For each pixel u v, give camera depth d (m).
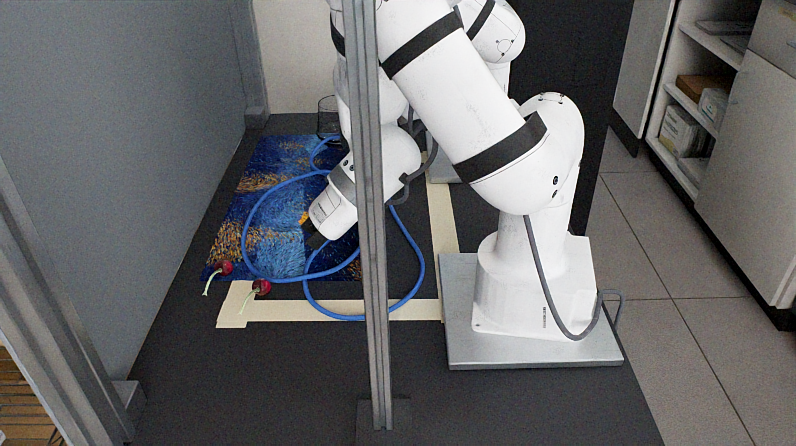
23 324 0.450
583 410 0.604
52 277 0.452
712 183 1.916
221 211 0.932
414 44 0.448
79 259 0.560
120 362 0.637
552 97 0.561
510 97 1.649
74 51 0.555
